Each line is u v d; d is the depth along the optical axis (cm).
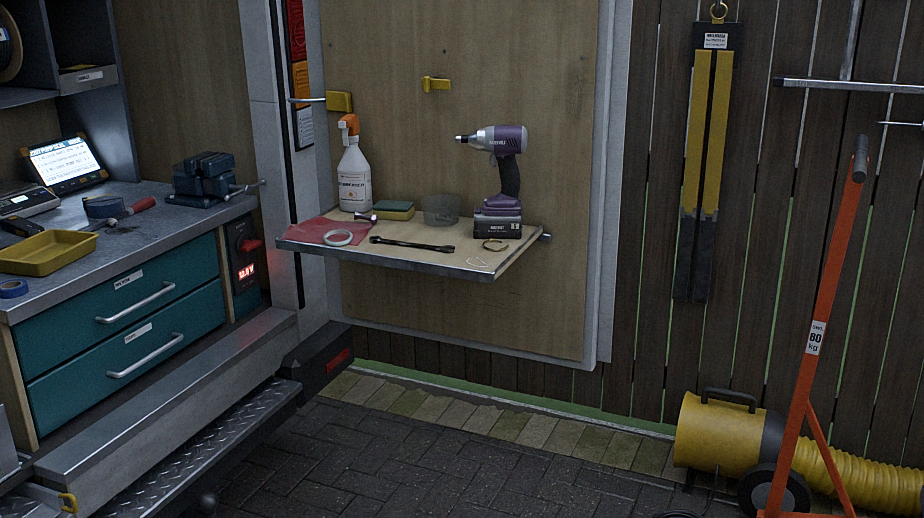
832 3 216.6
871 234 232.9
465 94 198.9
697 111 237.0
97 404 199.1
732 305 256.8
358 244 192.9
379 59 205.0
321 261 254.1
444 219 205.6
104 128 245.6
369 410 301.8
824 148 229.9
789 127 231.7
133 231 209.4
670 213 254.4
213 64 238.1
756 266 249.5
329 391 314.2
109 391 199.2
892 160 224.0
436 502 253.2
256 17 215.0
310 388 247.8
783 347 254.9
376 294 231.5
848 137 226.4
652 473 264.9
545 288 208.8
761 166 238.6
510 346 219.3
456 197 210.0
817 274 242.8
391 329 234.9
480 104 198.2
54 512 174.5
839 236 189.9
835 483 212.4
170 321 215.1
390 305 230.8
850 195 185.8
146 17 242.0
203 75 241.0
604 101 186.6
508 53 190.8
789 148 233.7
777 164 236.6
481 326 220.8
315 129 221.3
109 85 233.8
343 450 278.8
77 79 223.3
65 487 175.9
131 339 203.3
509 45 190.1
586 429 288.3
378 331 318.4
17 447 182.6
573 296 206.3
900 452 251.6
